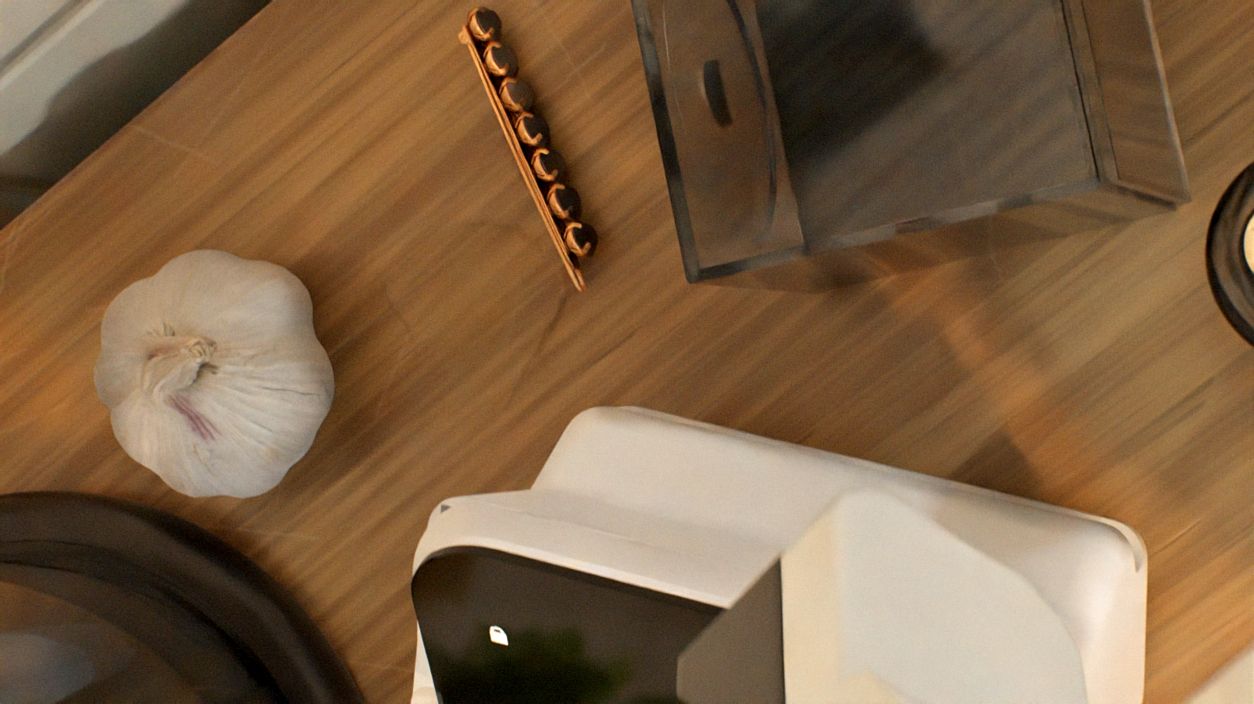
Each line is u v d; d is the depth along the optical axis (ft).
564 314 2.116
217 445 2.072
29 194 2.416
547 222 2.091
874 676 0.506
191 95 2.212
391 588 2.159
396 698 2.158
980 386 2.019
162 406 2.056
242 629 2.139
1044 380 2.004
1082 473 1.996
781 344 2.064
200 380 2.056
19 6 2.110
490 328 2.134
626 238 2.101
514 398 2.128
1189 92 1.973
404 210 2.156
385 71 2.161
